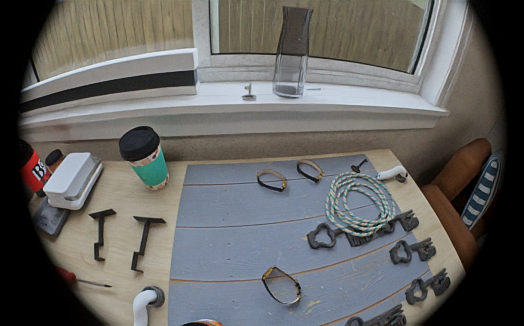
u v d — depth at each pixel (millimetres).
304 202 367
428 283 184
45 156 423
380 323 154
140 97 389
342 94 467
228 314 191
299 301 204
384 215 312
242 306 204
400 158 706
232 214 337
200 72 455
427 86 534
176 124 428
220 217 329
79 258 192
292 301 212
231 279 238
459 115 594
